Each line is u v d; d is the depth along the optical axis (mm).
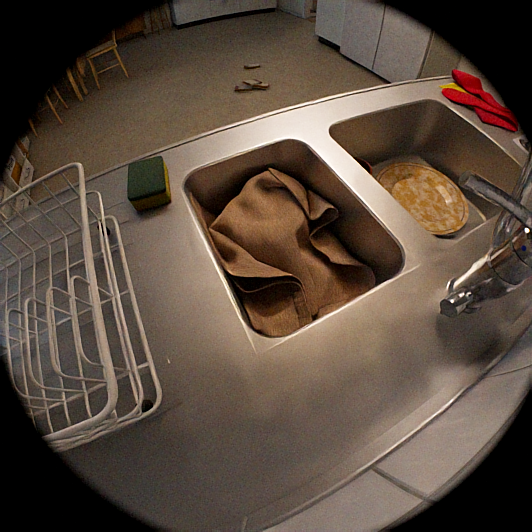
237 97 2277
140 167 420
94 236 390
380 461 202
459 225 578
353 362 292
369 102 572
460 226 576
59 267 363
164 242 380
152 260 365
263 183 511
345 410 267
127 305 331
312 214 505
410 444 200
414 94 601
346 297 468
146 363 275
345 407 269
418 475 145
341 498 175
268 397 276
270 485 233
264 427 261
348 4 2215
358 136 591
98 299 204
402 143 689
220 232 498
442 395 250
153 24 3609
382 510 128
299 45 2977
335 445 251
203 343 306
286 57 2761
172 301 333
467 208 604
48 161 1941
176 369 291
